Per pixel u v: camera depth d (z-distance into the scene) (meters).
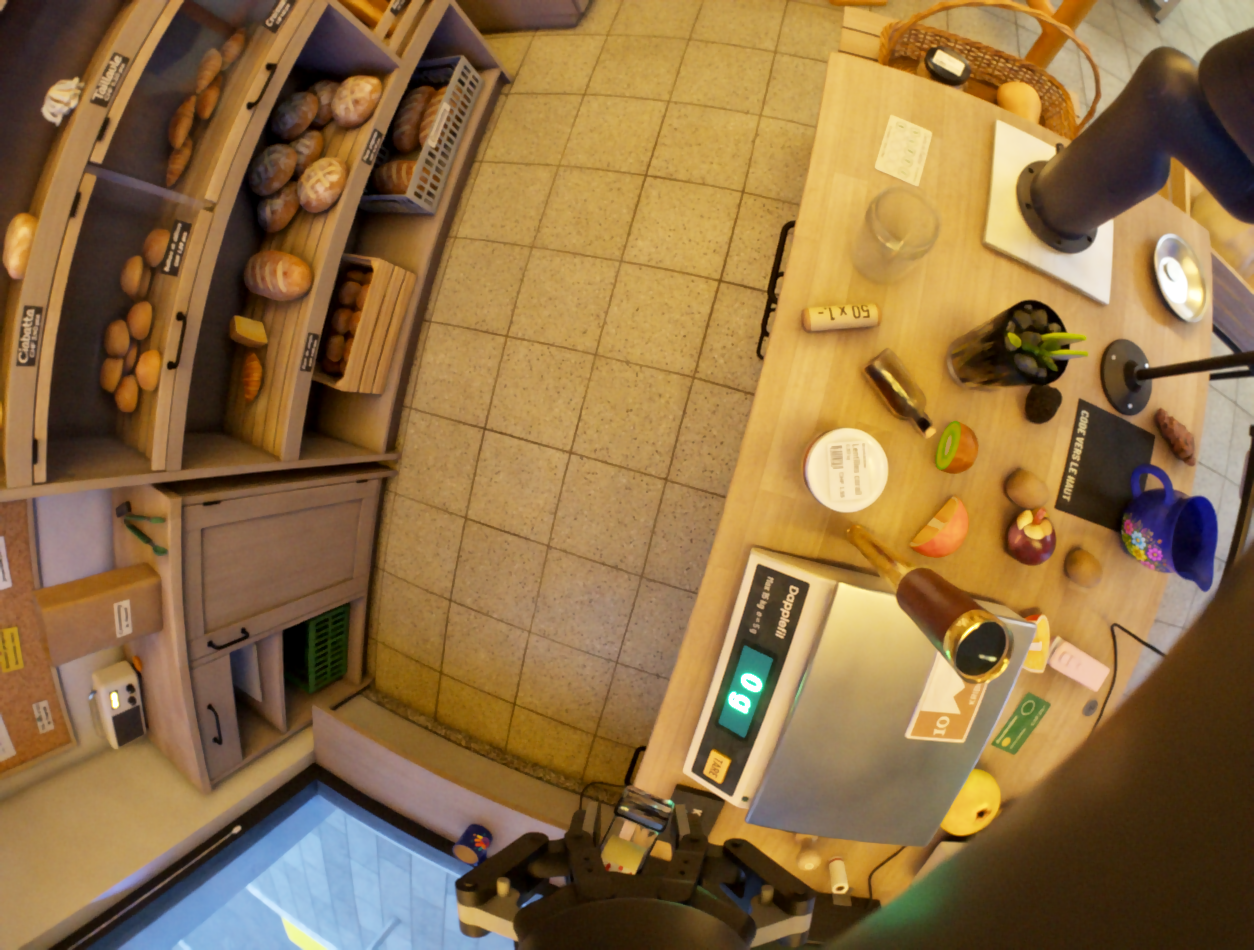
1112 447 0.456
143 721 0.916
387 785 1.286
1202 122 0.154
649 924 0.103
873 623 0.442
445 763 1.534
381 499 1.687
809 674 0.458
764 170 1.362
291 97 0.921
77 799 0.613
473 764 1.578
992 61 0.678
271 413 1.163
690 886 0.145
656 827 0.203
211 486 0.960
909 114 0.472
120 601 0.712
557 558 1.586
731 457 1.459
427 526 1.670
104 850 0.551
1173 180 0.504
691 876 0.155
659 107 1.401
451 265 1.579
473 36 1.192
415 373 1.634
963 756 0.430
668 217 1.432
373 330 1.471
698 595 0.574
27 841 0.371
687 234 1.427
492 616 1.650
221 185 0.699
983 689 0.417
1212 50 0.094
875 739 0.449
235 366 1.187
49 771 0.598
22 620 0.589
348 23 0.771
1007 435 0.489
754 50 1.318
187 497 0.853
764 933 0.132
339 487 1.391
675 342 1.462
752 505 0.553
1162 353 0.426
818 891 0.574
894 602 0.437
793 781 0.469
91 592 0.645
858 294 0.511
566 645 1.606
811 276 0.520
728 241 1.406
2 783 0.412
